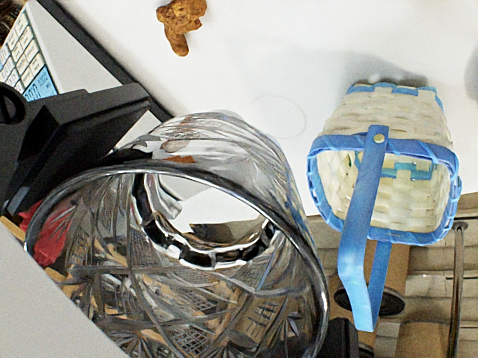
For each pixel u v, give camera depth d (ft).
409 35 1.080
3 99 0.182
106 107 0.244
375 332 5.719
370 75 1.266
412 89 1.152
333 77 1.334
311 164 1.176
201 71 1.529
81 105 0.222
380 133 1.009
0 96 0.187
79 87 1.412
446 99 1.217
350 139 1.047
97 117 0.236
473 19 0.939
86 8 1.413
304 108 1.512
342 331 0.318
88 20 1.468
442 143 0.962
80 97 0.227
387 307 5.179
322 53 1.265
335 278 6.376
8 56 1.529
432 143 0.965
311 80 1.382
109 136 0.287
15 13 4.268
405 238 1.387
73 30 1.430
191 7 1.199
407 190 1.480
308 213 2.164
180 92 1.677
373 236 1.443
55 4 1.378
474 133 1.281
